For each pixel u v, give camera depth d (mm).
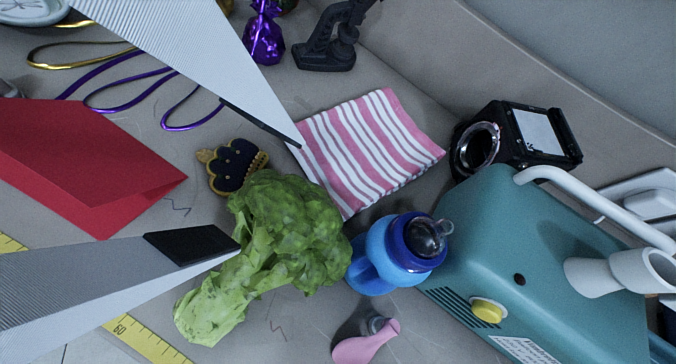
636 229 284
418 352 331
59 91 332
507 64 439
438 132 506
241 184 341
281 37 423
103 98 344
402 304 349
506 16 419
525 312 257
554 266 277
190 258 88
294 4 489
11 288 56
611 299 280
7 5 346
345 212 356
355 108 442
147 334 263
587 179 499
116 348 946
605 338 258
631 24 372
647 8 359
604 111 422
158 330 267
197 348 269
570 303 264
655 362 368
